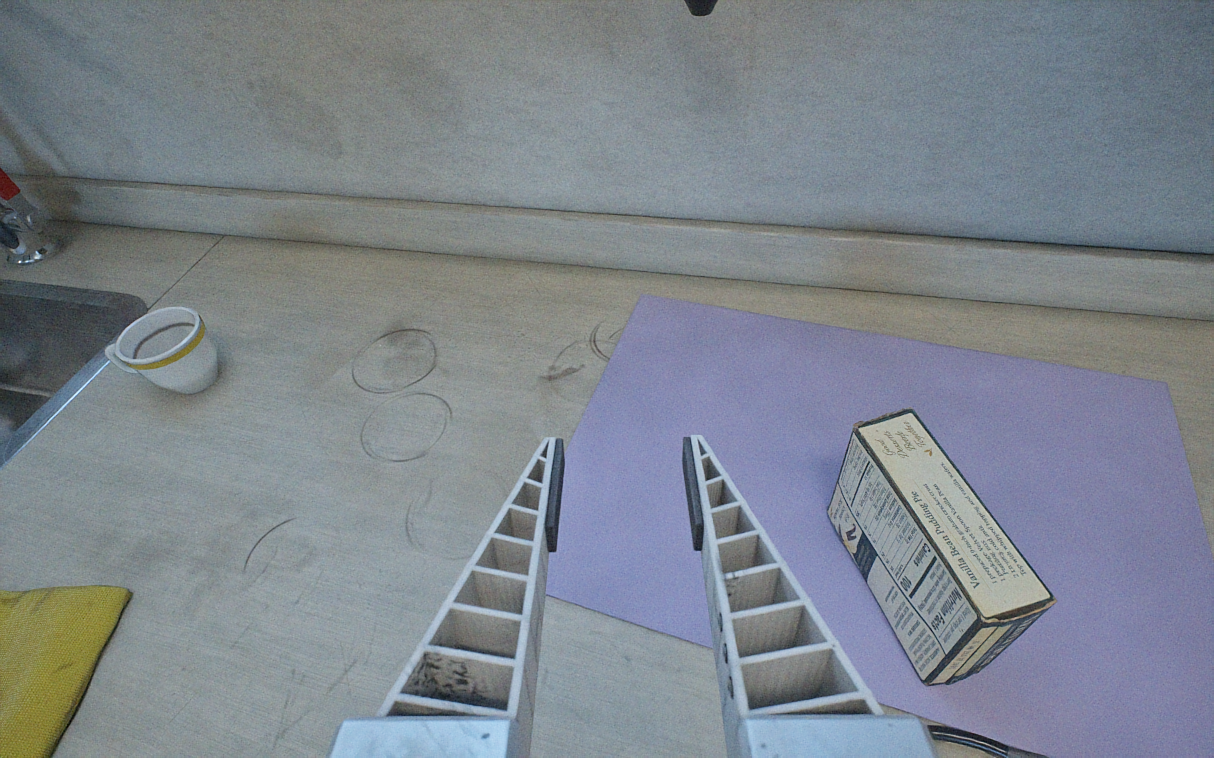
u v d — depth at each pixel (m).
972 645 0.274
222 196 0.614
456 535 0.402
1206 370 0.436
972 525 0.280
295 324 0.553
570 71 0.452
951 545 0.275
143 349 0.496
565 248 0.560
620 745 0.316
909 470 0.302
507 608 0.134
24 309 0.632
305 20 0.471
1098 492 0.381
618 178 0.509
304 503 0.428
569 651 0.349
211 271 0.617
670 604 0.359
